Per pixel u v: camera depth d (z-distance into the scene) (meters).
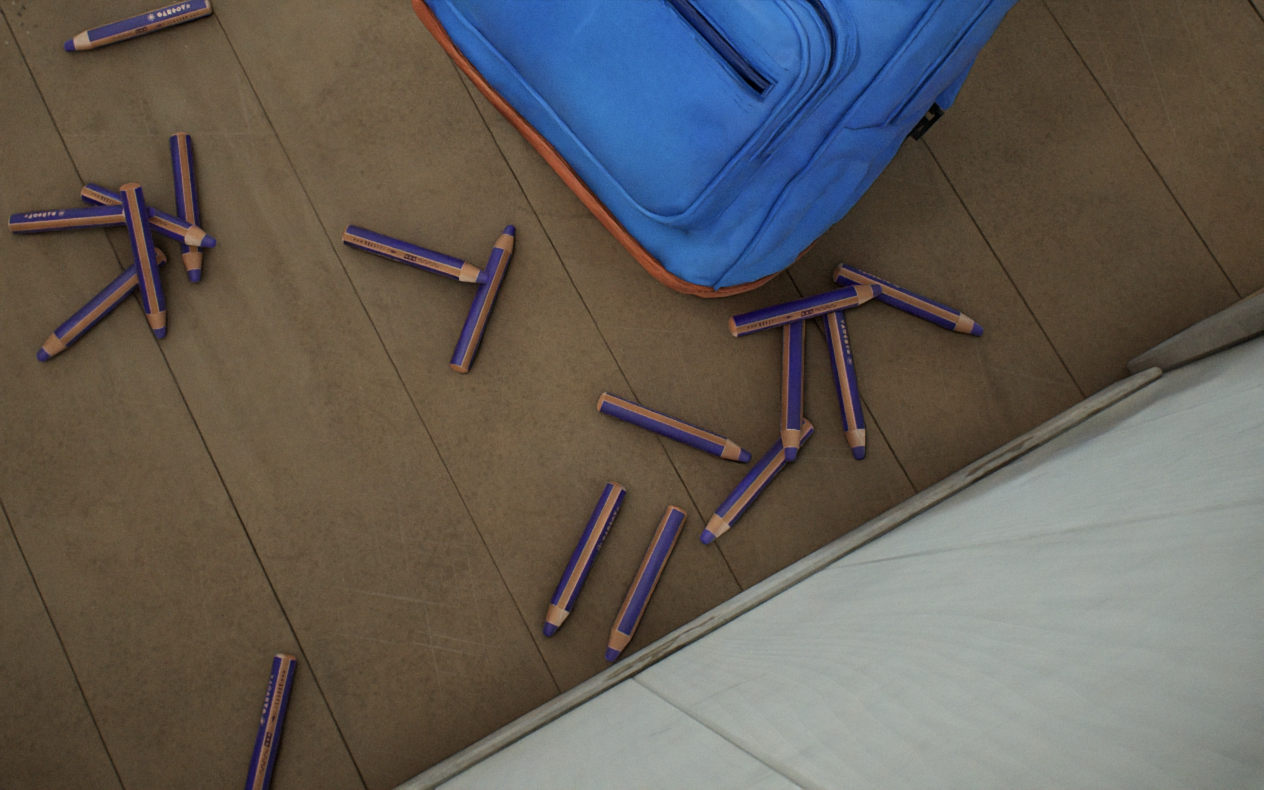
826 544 1.003
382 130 1.077
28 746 0.961
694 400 1.027
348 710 0.970
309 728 0.966
